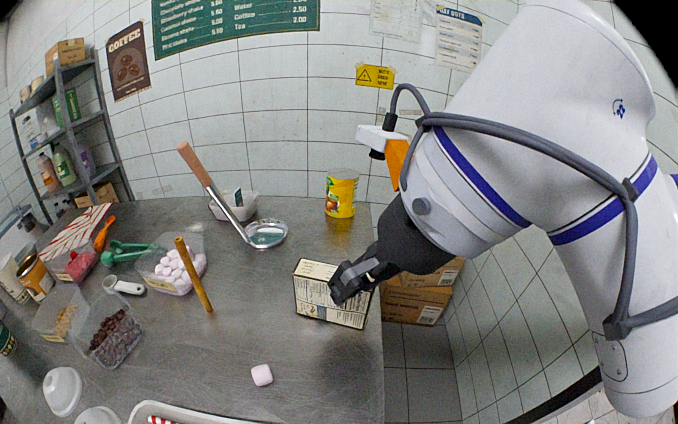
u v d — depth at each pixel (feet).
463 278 4.037
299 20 2.018
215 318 1.226
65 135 3.003
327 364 1.066
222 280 1.418
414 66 2.315
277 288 1.379
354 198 1.814
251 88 2.791
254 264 1.517
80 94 2.414
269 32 2.158
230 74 2.624
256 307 1.284
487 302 3.191
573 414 2.789
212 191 1.088
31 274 1.067
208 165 3.747
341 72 2.548
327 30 2.111
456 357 3.934
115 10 1.334
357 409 0.921
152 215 2.009
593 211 0.200
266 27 2.099
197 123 3.190
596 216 0.198
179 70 2.504
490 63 0.245
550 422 2.846
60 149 3.231
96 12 1.178
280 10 1.902
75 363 0.944
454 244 0.492
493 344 2.889
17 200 3.385
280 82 2.718
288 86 2.757
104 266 1.512
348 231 1.773
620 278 0.180
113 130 3.141
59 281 1.391
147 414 0.801
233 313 1.252
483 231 0.428
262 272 1.467
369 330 1.191
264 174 3.821
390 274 0.774
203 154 3.597
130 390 0.905
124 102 2.769
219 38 2.185
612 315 0.192
